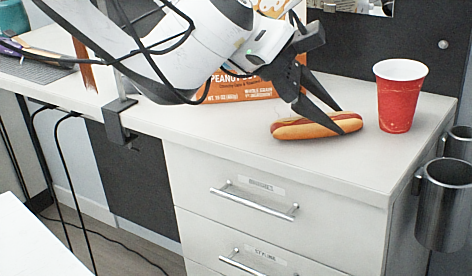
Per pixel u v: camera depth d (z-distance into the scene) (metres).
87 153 1.803
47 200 2.070
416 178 0.769
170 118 0.915
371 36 0.947
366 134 0.824
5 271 0.836
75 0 0.531
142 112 0.942
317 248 0.833
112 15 1.321
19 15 1.380
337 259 0.819
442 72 0.906
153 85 0.633
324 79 1.015
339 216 0.768
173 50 0.618
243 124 0.879
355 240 0.775
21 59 1.178
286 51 0.742
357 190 0.714
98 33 0.573
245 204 0.820
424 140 0.798
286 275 0.916
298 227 0.833
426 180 0.747
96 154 1.716
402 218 0.792
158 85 0.633
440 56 0.893
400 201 0.748
